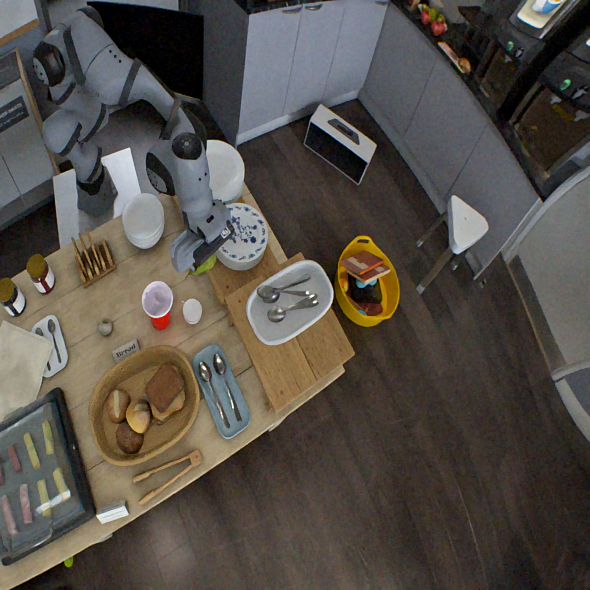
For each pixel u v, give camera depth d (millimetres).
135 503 944
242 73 1909
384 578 1503
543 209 1557
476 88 1482
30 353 1085
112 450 980
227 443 993
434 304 1986
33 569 883
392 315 1965
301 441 1748
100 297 1151
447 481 1634
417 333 1924
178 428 1005
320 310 998
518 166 1348
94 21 774
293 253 2110
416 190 2291
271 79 2014
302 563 1557
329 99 2486
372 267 1849
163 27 2148
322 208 2223
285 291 989
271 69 1953
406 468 1676
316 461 1713
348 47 2059
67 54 734
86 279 1161
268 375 942
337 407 1799
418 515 1590
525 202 1375
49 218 2239
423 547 1532
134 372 1056
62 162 2396
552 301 1658
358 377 1849
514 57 1179
